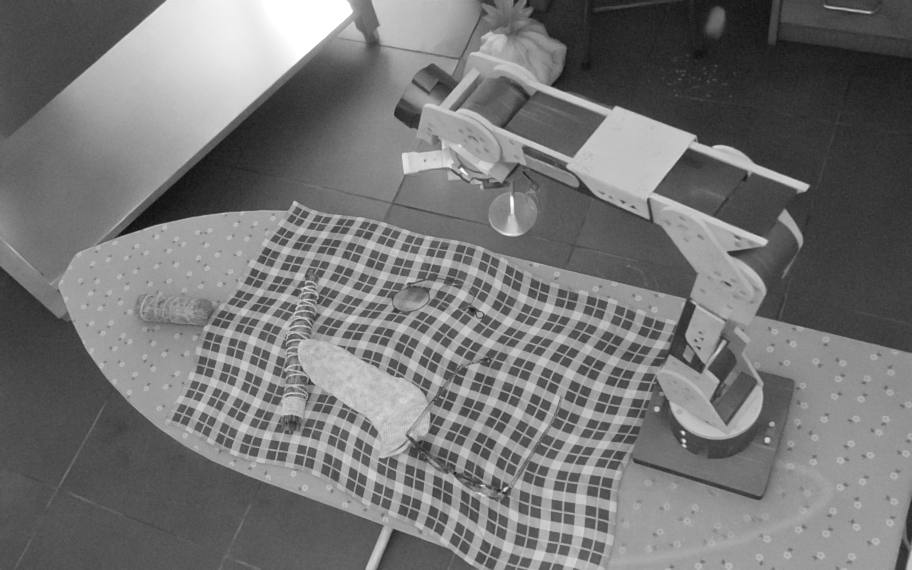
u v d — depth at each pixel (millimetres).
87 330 1437
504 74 902
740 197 765
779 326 1204
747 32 2462
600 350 1242
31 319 2573
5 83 2026
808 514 1100
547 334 1268
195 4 2737
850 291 2106
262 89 2540
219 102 2554
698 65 2451
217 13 2701
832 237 2170
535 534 1158
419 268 1354
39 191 2559
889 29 2249
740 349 1024
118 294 1454
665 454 1147
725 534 1111
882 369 1153
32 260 2461
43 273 2434
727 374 1046
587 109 857
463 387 1262
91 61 2136
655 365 1216
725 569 1095
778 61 2403
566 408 1218
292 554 2129
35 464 2376
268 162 2626
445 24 2700
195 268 1443
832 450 1125
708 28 2494
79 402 2426
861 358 1164
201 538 2193
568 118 859
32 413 2443
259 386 1330
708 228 768
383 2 2789
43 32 2020
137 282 1455
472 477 1207
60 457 2368
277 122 2681
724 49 2455
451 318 1310
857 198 2197
